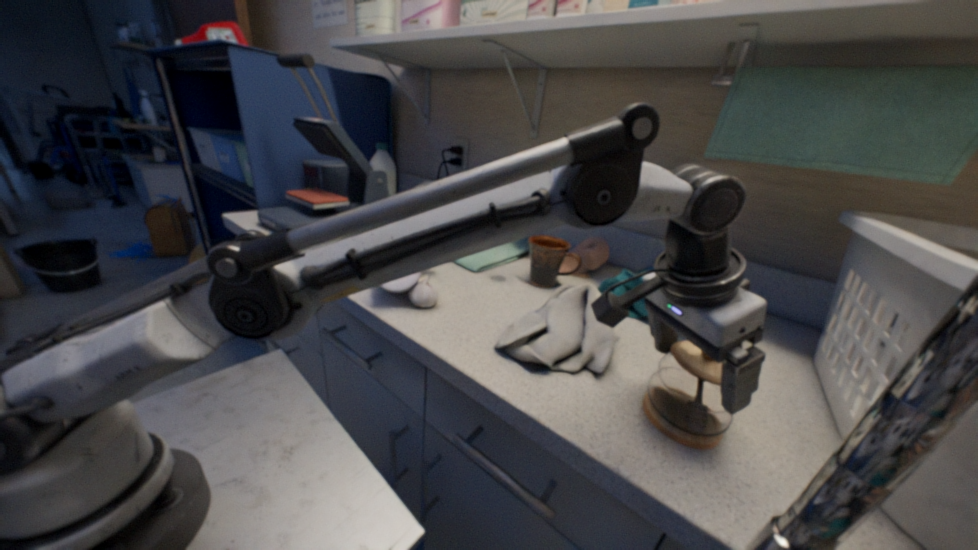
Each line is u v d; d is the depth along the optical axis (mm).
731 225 722
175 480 374
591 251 763
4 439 237
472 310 574
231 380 573
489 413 472
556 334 450
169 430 475
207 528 372
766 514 298
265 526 381
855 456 171
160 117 3141
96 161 3539
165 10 2687
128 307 254
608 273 820
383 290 603
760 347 571
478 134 1065
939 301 276
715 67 668
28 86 4181
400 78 1209
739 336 272
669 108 733
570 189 201
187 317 259
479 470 528
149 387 1394
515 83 798
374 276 231
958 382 140
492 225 223
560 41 628
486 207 220
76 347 238
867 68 440
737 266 272
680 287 274
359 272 221
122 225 2984
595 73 806
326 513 400
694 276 274
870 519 305
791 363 535
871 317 383
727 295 270
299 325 236
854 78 441
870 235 385
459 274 709
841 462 178
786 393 462
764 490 319
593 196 202
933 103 403
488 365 443
